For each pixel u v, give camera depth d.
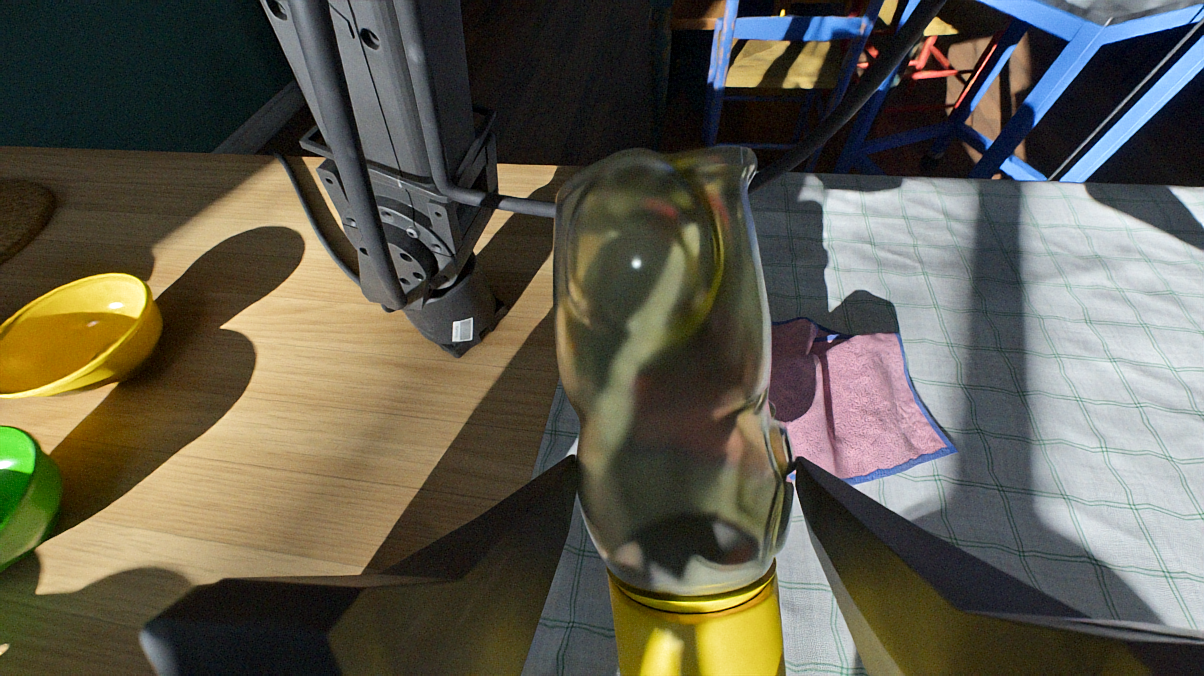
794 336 0.266
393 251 0.201
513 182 0.411
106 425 0.288
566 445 0.259
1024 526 0.220
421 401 0.284
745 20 1.190
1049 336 0.281
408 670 0.059
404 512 0.244
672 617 0.102
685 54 1.798
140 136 1.638
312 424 0.279
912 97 1.996
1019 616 0.054
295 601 0.050
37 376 0.290
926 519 0.225
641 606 0.107
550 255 0.353
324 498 0.252
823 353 0.269
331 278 0.353
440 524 0.239
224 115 1.931
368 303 0.335
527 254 0.355
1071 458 0.238
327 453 0.267
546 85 2.272
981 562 0.067
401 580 0.063
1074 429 0.246
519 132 2.031
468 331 0.291
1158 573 0.206
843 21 1.153
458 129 0.185
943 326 0.290
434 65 0.152
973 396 0.261
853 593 0.085
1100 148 1.161
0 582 0.236
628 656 0.111
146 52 1.633
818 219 0.355
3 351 0.284
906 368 0.266
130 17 1.577
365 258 0.212
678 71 1.882
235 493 0.256
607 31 2.604
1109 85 1.953
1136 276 0.304
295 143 2.098
